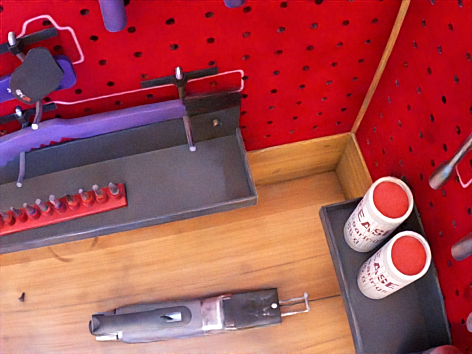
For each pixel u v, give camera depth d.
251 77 0.344
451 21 0.233
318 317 0.475
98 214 0.387
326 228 0.383
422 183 0.333
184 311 0.431
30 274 0.501
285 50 0.320
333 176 0.544
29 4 0.224
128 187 0.397
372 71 0.366
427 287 0.341
